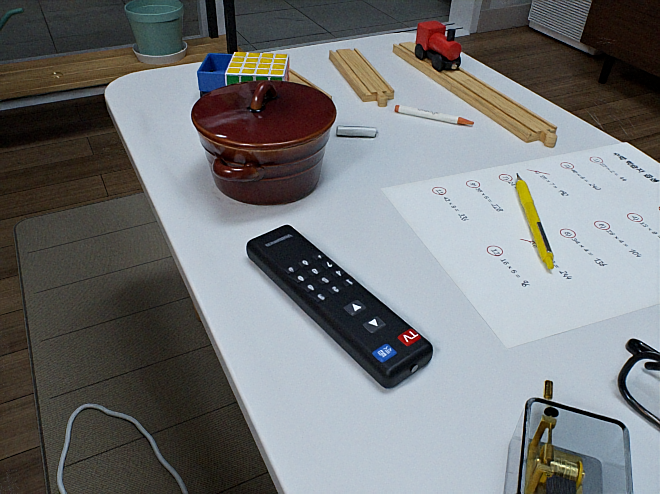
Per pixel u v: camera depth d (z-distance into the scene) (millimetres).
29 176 1290
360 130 621
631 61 1596
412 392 367
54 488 726
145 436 782
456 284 447
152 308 974
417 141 623
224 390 848
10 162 1333
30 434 790
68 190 1251
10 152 1368
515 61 1899
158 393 841
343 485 318
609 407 362
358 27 2120
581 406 362
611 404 364
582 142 631
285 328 407
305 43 1956
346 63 763
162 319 955
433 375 378
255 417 350
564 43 2044
